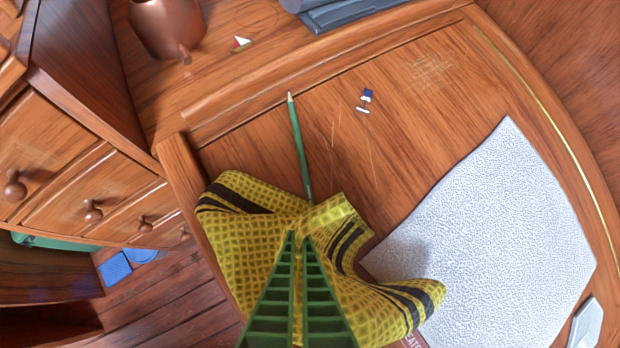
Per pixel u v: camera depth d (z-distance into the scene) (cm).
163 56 33.0
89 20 26.2
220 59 33.9
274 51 34.3
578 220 27.2
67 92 15.9
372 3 35.7
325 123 31.1
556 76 32.4
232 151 30.0
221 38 35.1
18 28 10.4
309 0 29.9
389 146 30.3
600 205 27.8
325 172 29.3
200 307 73.7
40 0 13.8
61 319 68.6
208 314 73.1
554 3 25.4
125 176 29.7
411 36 35.6
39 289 46.0
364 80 33.0
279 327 11.6
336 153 30.0
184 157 27.4
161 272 76.5
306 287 13.1
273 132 30.7
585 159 30.2
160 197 39.9
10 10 9.6
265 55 34.1
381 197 28.5
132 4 25.9
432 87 32.9
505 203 27.8
